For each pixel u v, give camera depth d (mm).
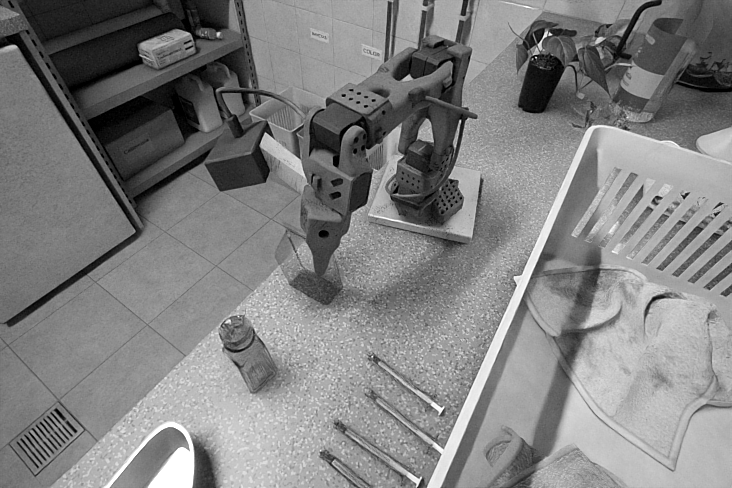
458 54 377
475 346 462
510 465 349
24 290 1412
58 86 1256
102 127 1769
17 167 1226
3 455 1171
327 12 1615
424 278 524
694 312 411
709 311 409
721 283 450
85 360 1367
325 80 1857
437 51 387
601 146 430
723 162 380
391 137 1730
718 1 774
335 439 393
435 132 440
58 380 1319
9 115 1152
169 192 1932
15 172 1228
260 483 367
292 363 444
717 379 407
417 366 444
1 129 1151
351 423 403
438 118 428
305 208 350
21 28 1088
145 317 1481
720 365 414
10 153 1195
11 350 1385
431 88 351
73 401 1276
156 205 1871
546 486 322
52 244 1423
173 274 1612
